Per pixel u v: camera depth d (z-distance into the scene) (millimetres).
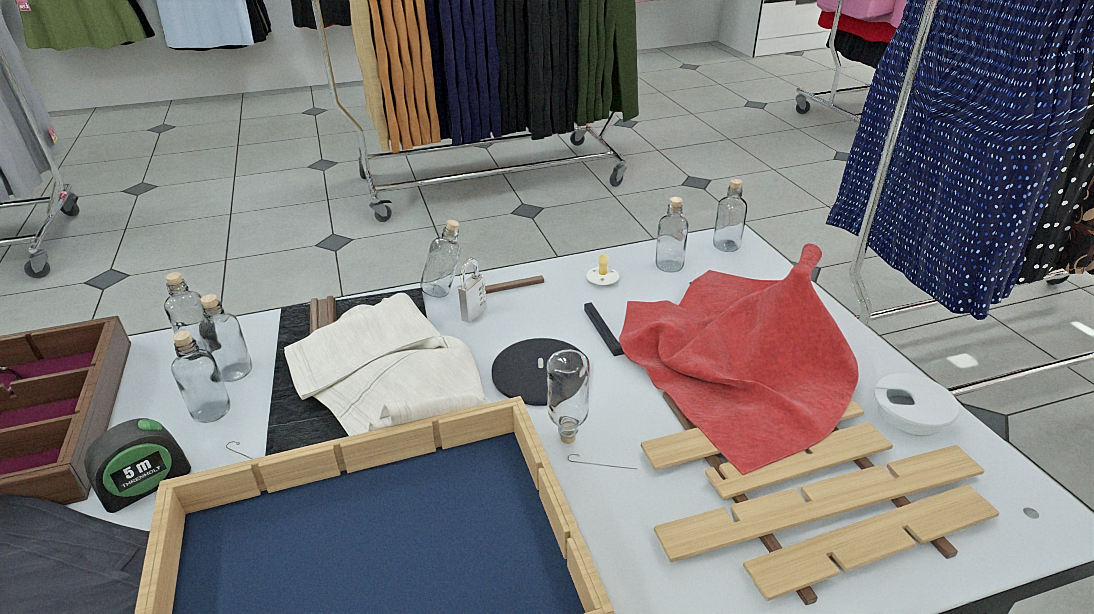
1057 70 1307
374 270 2560
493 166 3316
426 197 3053
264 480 621
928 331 2198
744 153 3384
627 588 552
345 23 3982
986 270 1477
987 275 1479
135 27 3691
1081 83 1321
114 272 2580
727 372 753
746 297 807
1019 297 2342
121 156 3482
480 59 2622
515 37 2682
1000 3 1301
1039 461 1758
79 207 3023
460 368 726
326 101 4131
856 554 561
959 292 1510
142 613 500
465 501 618
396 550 578
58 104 4024
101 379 720
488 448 670
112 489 608
